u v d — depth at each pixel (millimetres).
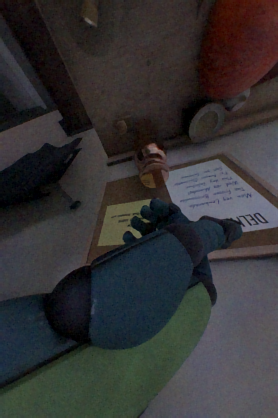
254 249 139
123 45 252
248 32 156
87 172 456
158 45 253
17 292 206
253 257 145
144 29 238
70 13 223
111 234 214
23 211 393
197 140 315
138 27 236
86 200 333
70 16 225
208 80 215
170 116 352
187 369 108
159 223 116
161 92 311
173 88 305
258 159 253
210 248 55
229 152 296
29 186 285
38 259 241
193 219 188
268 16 145
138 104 329
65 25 232
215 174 240
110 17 227
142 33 241
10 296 205
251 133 323
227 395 95
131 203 253
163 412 98
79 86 299
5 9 668
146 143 224
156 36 244
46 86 911
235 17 153
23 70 846
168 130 381
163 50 258
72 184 424
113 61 269
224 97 239
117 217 237
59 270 211
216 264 153
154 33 241
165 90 308
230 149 303
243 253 140
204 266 63
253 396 92
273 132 299
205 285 55
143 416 99
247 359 103
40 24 708
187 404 97
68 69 276
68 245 244
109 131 380
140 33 241
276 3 138
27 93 923
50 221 315
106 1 215
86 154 606
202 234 54
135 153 242
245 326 115
